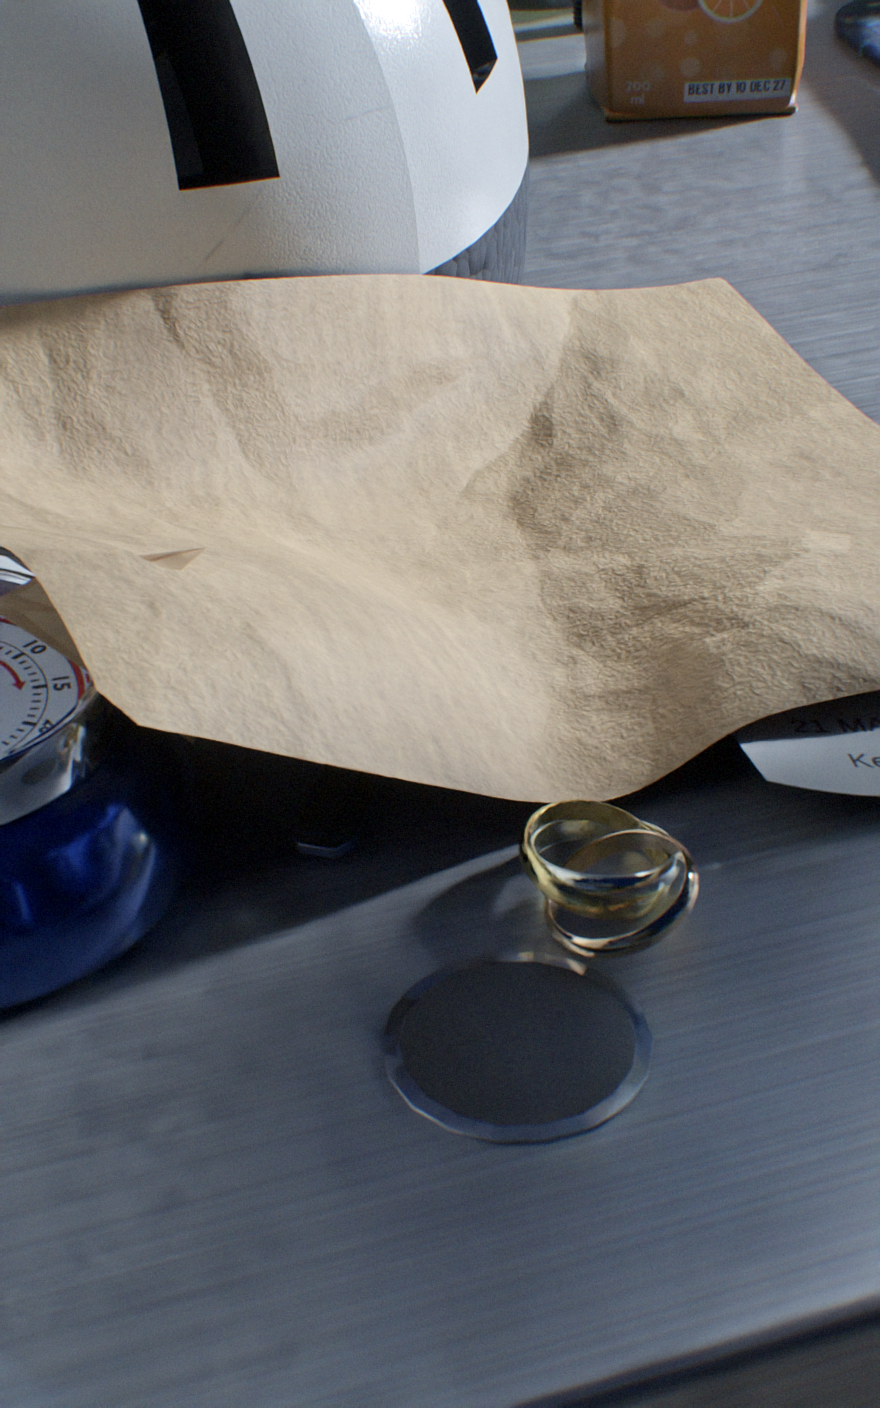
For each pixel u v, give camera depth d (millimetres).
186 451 384
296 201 390
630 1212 270
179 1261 265
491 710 335
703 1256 265
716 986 301
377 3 395
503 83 430
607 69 523
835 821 327
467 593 370
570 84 548
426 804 332
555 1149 278
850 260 471
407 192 402
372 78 393
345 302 397
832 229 482
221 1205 272
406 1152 278
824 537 372
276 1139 280
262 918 312
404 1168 276
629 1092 285
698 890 316
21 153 377
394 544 382
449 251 414
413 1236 268
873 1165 275
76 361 382
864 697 346
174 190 382
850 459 402
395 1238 267
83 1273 264
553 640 359
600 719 341
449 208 411
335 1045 293
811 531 376
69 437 379
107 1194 273
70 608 305
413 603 356
